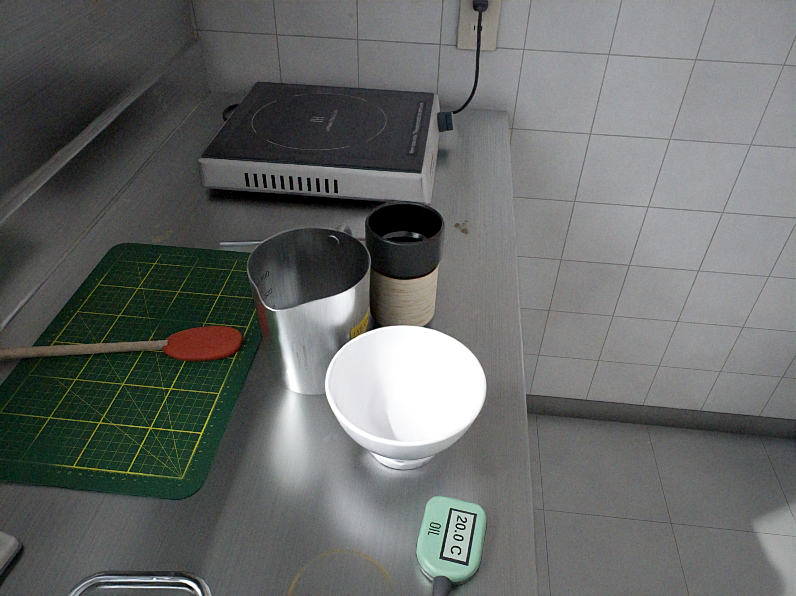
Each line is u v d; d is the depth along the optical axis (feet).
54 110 2.554
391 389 1.986
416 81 3.855
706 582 4.521
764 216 4.194
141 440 1.915
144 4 3.195
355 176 2.898
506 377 2.169
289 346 1.881
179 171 3.220
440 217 2.170
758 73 3.618
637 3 3.451
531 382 5.434
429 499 1.795
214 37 3.812
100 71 2.856
